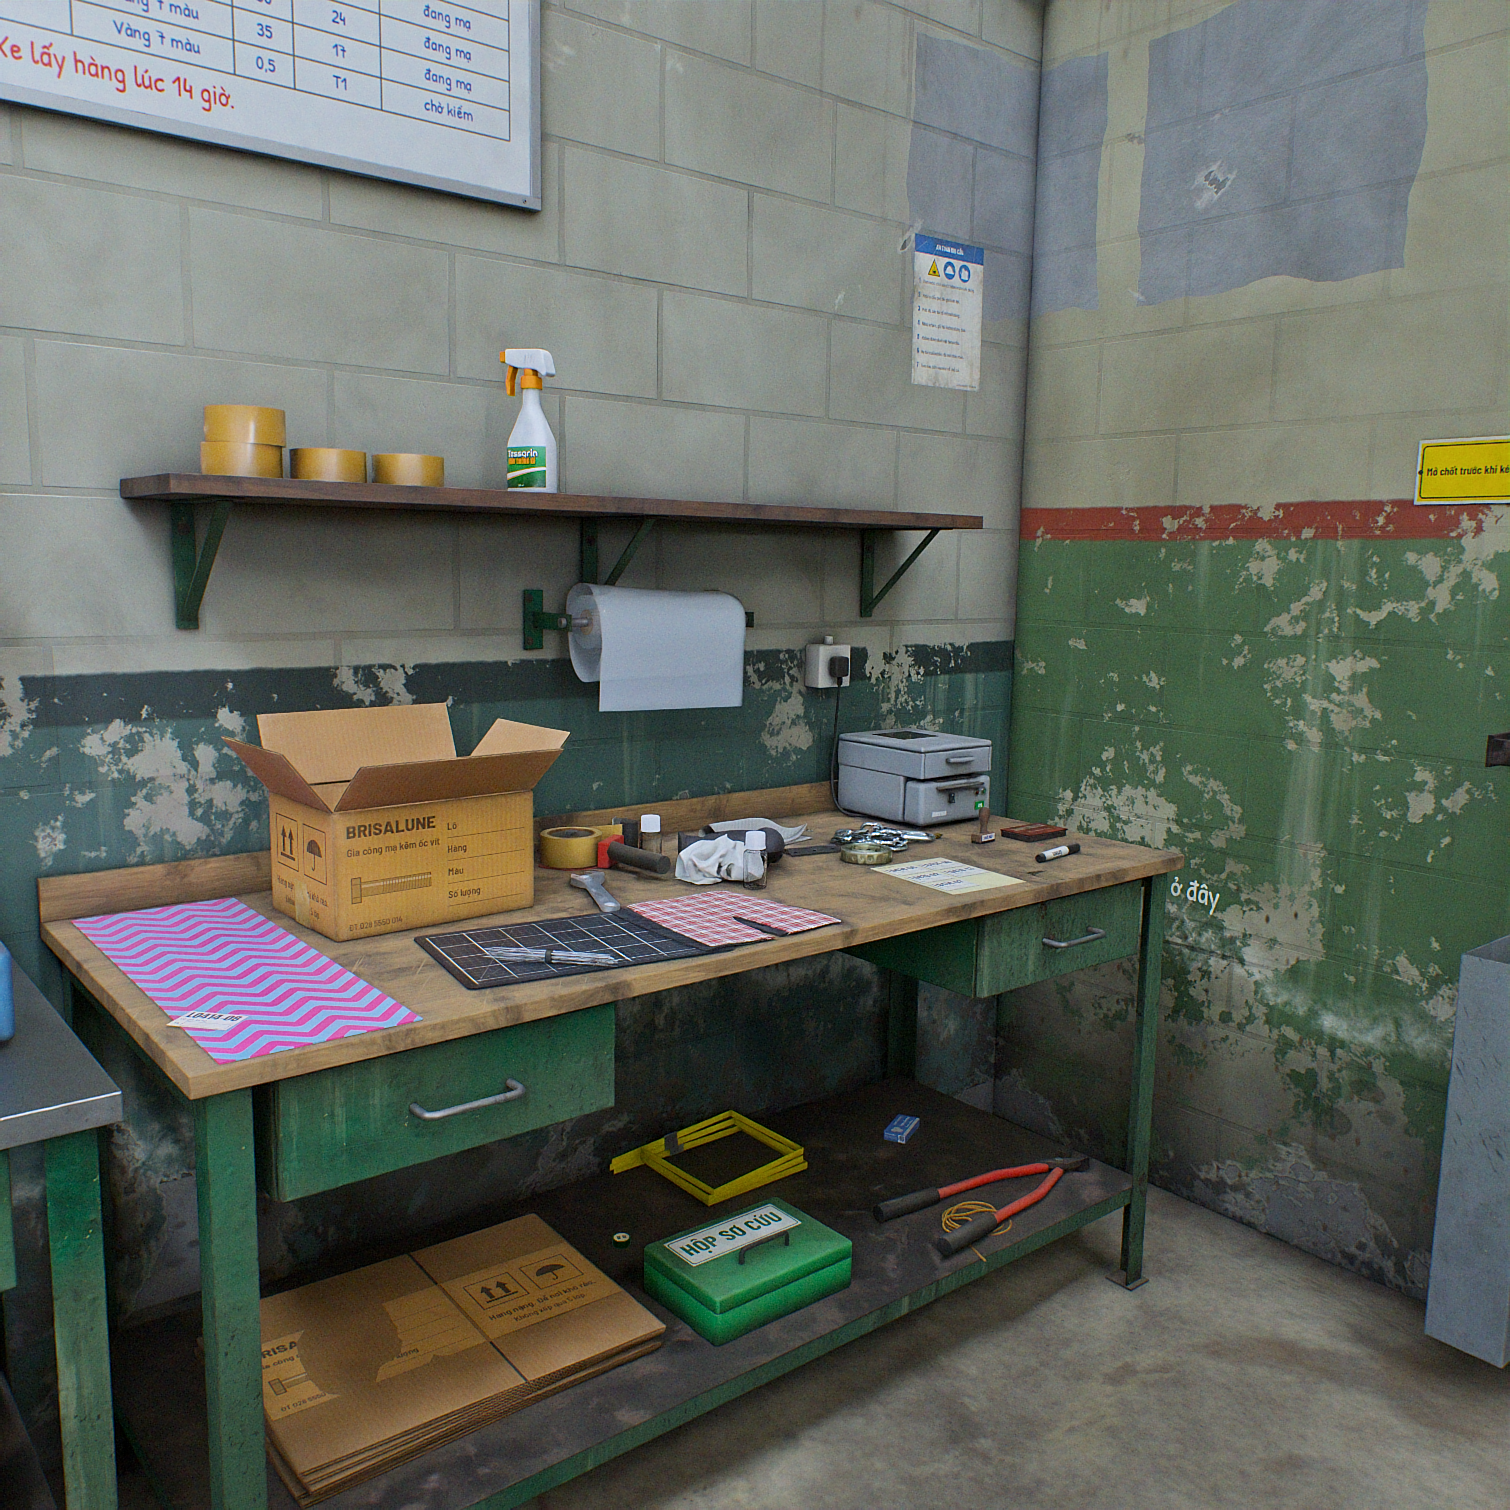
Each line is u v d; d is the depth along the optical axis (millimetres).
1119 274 2732
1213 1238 2622
